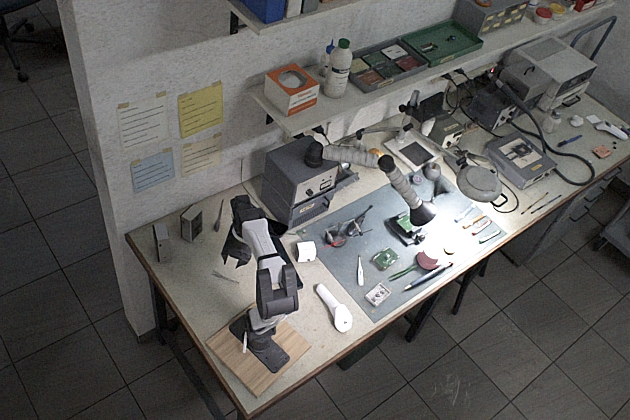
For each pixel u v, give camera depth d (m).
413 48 2.000
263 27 1.274
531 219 2.202
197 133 1.761
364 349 2.470
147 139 1.637
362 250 1.971
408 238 2.023
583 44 3.373
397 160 2.298
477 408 2.495
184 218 1.797
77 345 2.392
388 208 2.118
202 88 1.642
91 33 1.299
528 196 2.283
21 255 2.624
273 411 2.345
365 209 2.096
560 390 2.616
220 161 1.921
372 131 2.171
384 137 2.376
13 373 2.274
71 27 1.301
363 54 1.953
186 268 1.814
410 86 1.909
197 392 2.345
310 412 2.366
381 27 1.990
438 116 2.366
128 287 2.097
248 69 1.710
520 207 2.235
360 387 2.472
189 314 1.712
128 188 1.732
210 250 1.873
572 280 3.054
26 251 2.642
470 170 1.887
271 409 2.349
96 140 1.553
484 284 2.943
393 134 2.398
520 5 2.274
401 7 1.984
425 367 2.584
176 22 1.428
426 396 2.494
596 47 3.231
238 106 1.797
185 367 2.251
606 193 3.557
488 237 2.088
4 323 2.401
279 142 2.075
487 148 2.349
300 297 1.812
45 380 2.277
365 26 1.928
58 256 2.652
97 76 1.388
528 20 2.318
